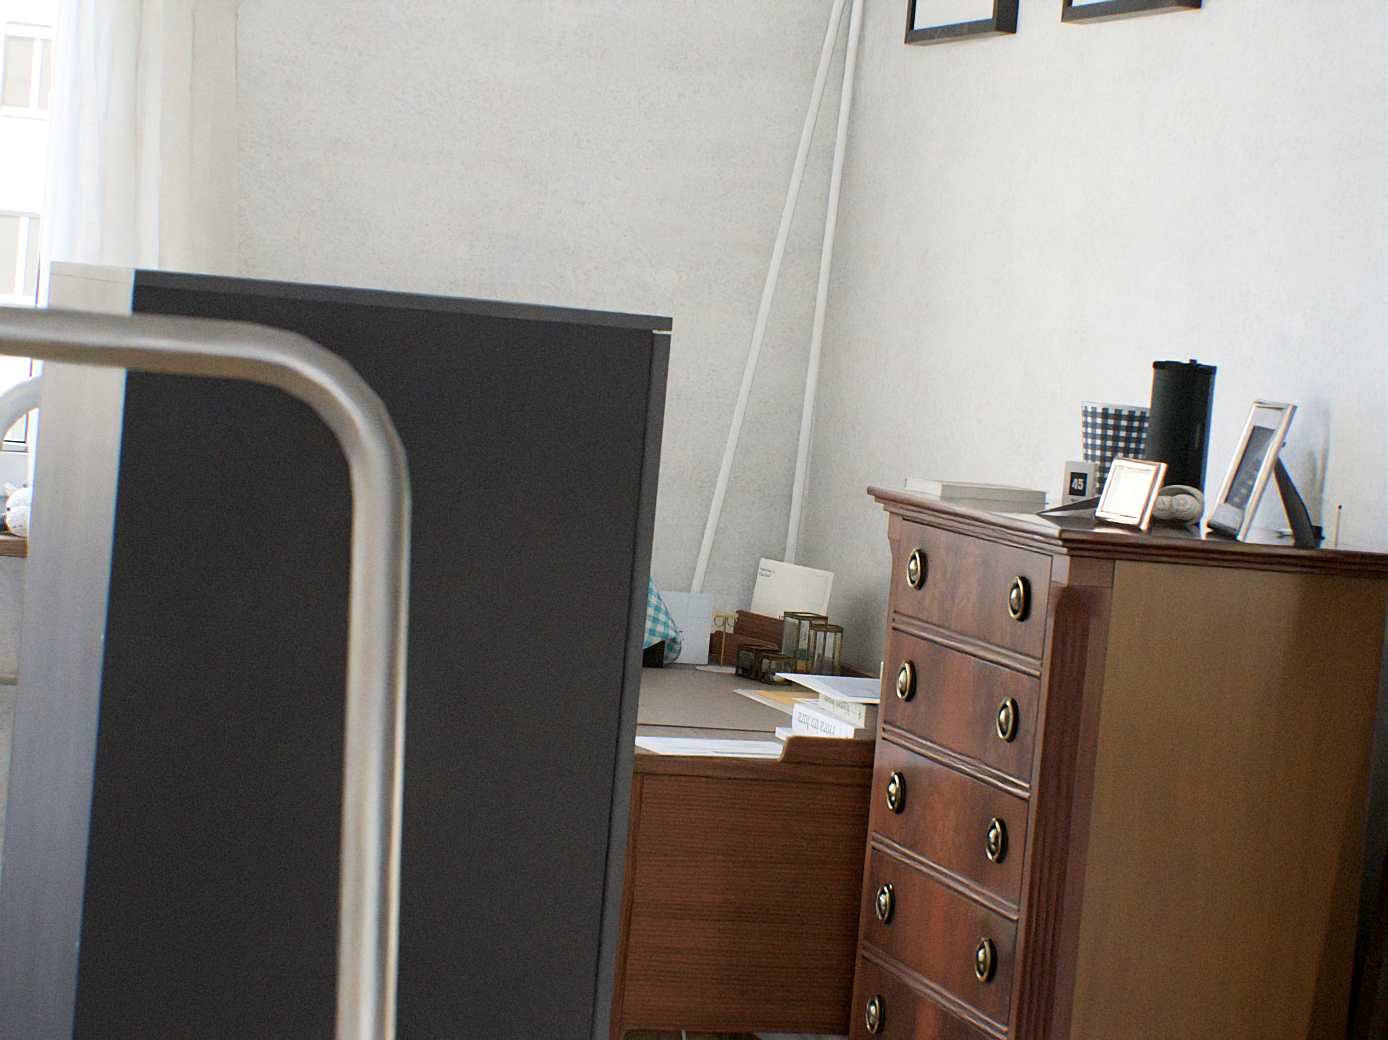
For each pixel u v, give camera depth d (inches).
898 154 238.39
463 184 244.01
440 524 139.15
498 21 243.82
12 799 153.13
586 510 140.95
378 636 61.32
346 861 60.71
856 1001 180.61
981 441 219.53
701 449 249.67
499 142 244.44
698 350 249.11
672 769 186.90
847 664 230.12
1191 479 175.14
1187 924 160.35
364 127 241.99
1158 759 159.42
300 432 137.15
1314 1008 162.26
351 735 61.13
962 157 226.43
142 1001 136.91
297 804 138.22
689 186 248.10
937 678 172.62
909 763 175.56
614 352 140.82
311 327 136.97
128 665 135.76
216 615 136.67
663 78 247.07
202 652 136.61
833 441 247.24
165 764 136.49
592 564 141.20
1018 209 216.31
